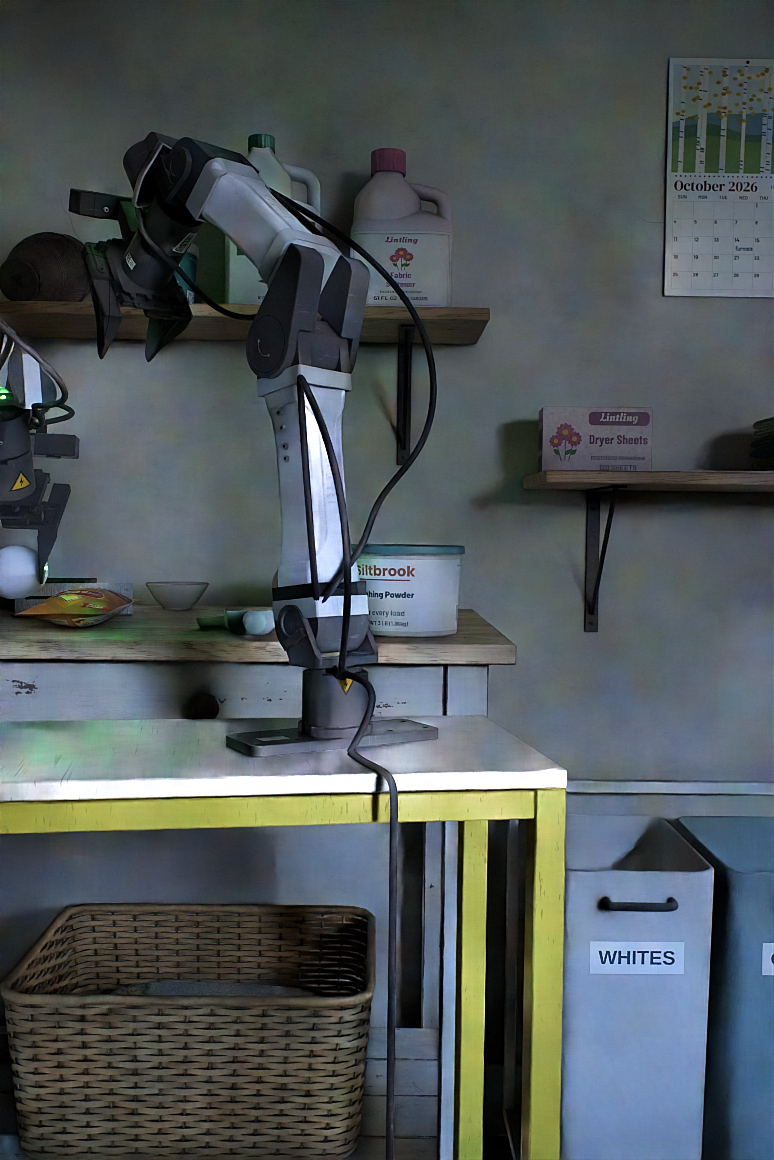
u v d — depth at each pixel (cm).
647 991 158.3
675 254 190.7
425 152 190.3
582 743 194.4
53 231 190.3
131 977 195.3
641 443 178.4
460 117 190.1
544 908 98.0
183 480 192.1
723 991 161.3
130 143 189.9
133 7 189.0
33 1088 145.3
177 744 107.0
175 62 189.4
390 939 93.0
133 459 191.9
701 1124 160.7
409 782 95.6
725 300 191.7
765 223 190.6
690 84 189.6
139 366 191.3
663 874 157.4
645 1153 159.5
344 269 109.8
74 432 191.6
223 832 194.5
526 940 99.9
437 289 176.4
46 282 173.9
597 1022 158.4
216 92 189.6
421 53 189.7
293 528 109.2
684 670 194.0
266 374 108.3
